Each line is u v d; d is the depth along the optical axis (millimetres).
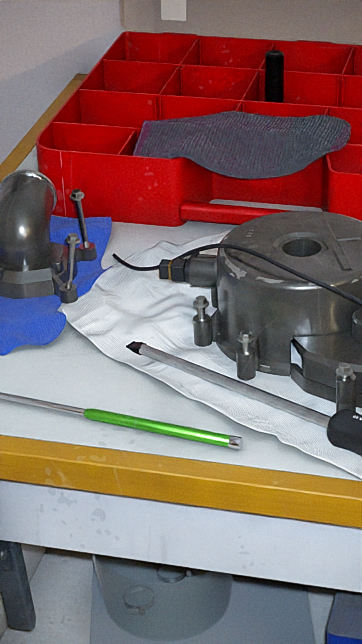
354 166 1416
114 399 1169
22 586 1307
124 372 1203
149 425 1123
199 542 1170
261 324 1171
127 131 1459
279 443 1111
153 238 1405
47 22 1760
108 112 1553
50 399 1172
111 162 1404
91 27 1749
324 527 1130
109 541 1195
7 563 1273
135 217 1429
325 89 1573
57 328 1253
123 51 1697
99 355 1227
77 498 1179
